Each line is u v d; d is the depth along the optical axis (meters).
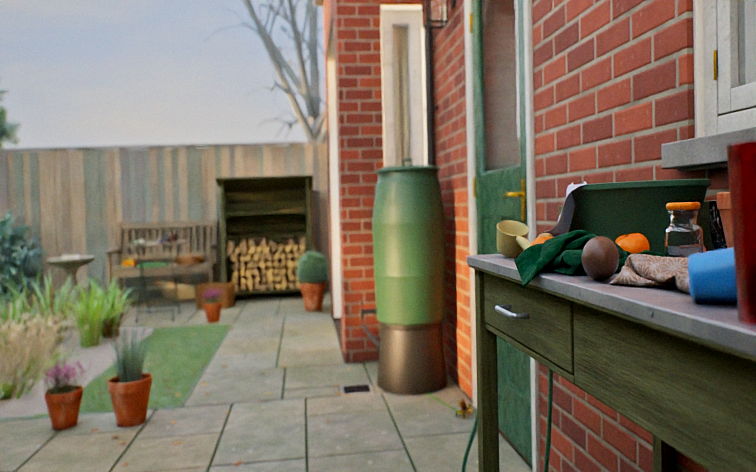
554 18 2.370
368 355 4.743
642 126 1.781
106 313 5.744
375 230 3.968
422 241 3.834
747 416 0.637
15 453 3.143
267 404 3.784
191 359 5.048
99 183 8.523
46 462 3.008
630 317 0.809
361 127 4.701
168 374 4.590
